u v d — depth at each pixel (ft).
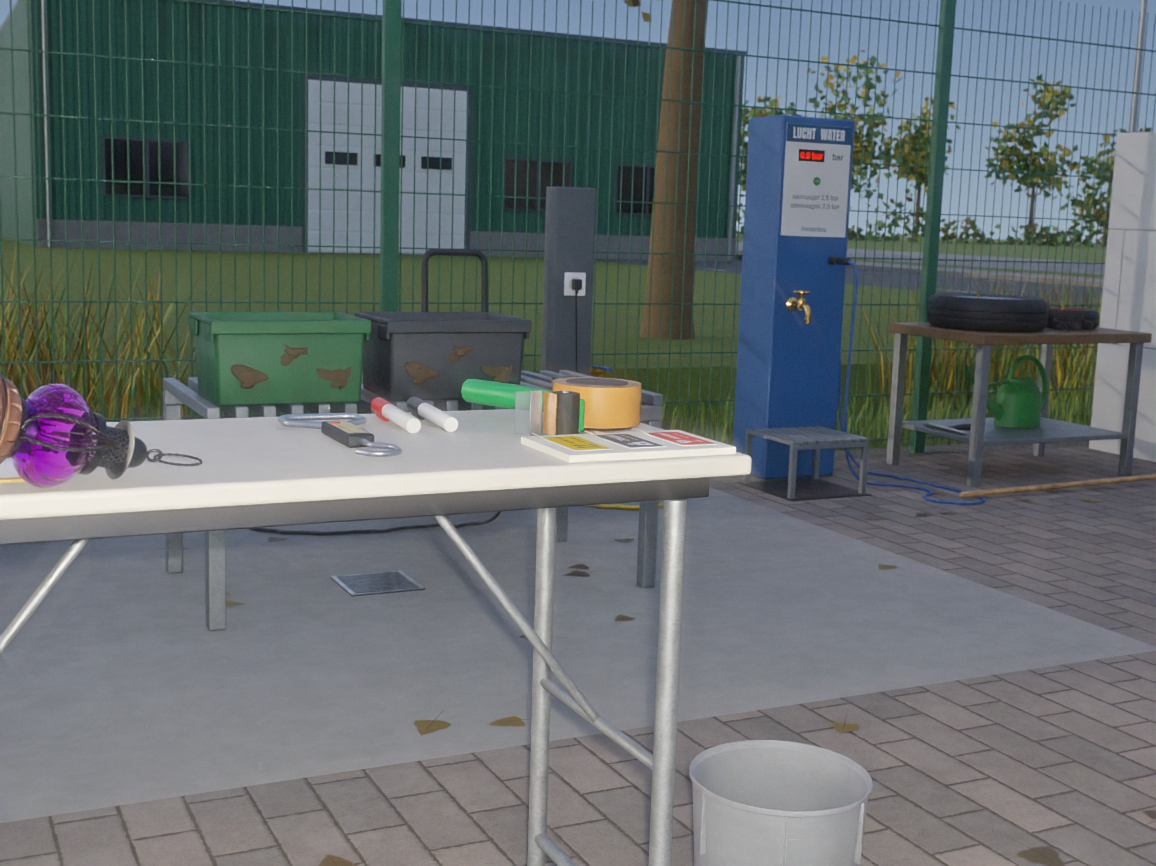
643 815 7.625
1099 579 13.212
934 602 12.198
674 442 4.937
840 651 10.696
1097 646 11.050
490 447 4.883
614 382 5.464
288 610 11.298
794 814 5.616
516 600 11.817
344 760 8.250
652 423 12.134
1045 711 9.503
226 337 10.437
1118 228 20.608
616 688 9.679
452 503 4.524
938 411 23.530
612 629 11.072
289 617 11.105
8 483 3.985
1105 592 12.737
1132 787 8.239
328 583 12.157
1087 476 18.855
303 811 7.531
